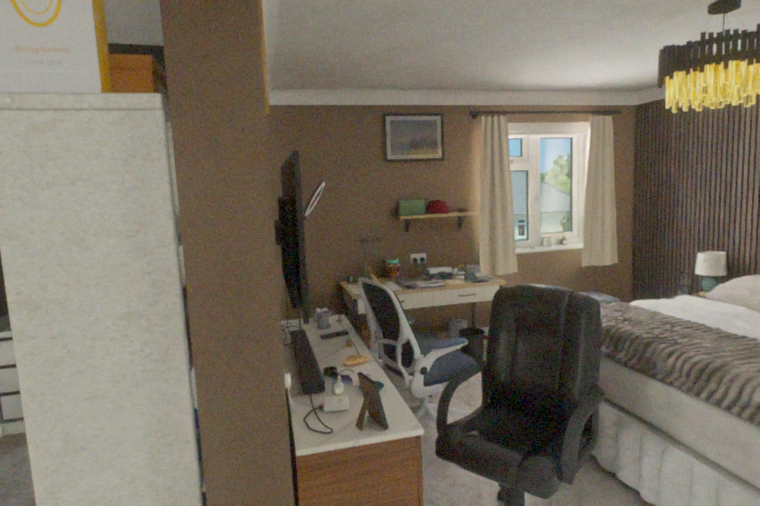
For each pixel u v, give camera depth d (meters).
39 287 1.180
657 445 2.247
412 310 4.557
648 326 2.703
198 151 1.163
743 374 1.965
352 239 4.342
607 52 3.269
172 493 1.311
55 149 1.156
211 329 1.215
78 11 1.147
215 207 1.186
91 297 1.210
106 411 1.248
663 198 4.648
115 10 2.180
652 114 4.715
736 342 2.369
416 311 4.568
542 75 3.891
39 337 1.191
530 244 4.986
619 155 4.930
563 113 4.603
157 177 1.218
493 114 4.545
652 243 4.822
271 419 1.278
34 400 1.204
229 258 1.207
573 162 5.028
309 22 2.442
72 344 1.211
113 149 1.187
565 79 4.083
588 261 4.879
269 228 1.223
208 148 1.168
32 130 1.141
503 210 4.555
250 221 1.210
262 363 1.256
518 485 1.773
